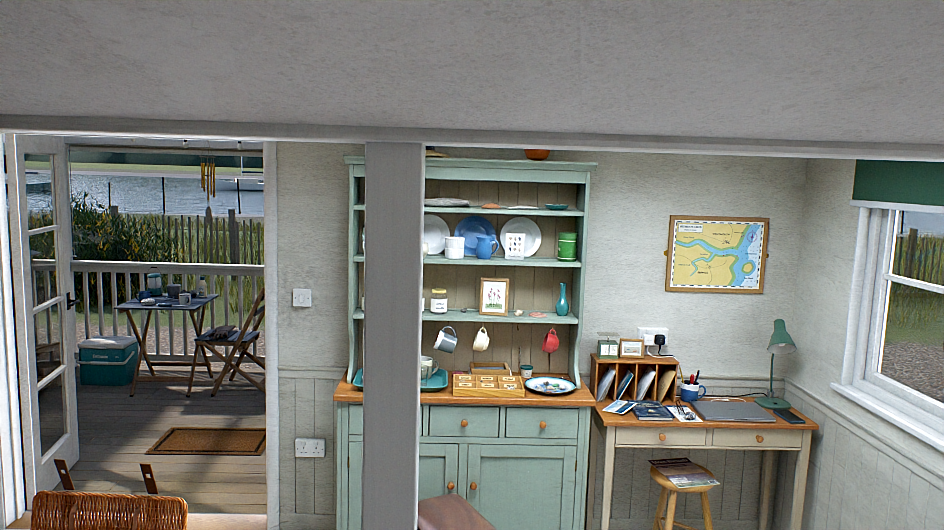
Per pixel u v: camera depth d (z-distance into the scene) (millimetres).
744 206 3266
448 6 671
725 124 984
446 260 3033
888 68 788
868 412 2732
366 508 1124
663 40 732
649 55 768
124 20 714
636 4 659
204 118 1006
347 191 3204
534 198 3194
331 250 3240
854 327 2890
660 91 869
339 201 3209
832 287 3010
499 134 1031
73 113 997
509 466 2994
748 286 3308
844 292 2918
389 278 1073
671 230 3256
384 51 773
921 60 766
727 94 874
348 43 755
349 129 1024
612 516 3454
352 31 727
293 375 3303
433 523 2692
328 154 3179
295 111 969
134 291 8848
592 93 881
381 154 1047
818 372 3104
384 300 1078
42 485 3615
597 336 3333
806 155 1067
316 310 3277
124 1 675
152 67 830
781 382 3377
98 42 766
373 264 1070
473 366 3203
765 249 3281
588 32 718
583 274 3050
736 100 894
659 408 3099
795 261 3309
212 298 5603
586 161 3216
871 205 2706
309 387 3319
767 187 3257
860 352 2872
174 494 3762
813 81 829
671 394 3262
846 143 1048
